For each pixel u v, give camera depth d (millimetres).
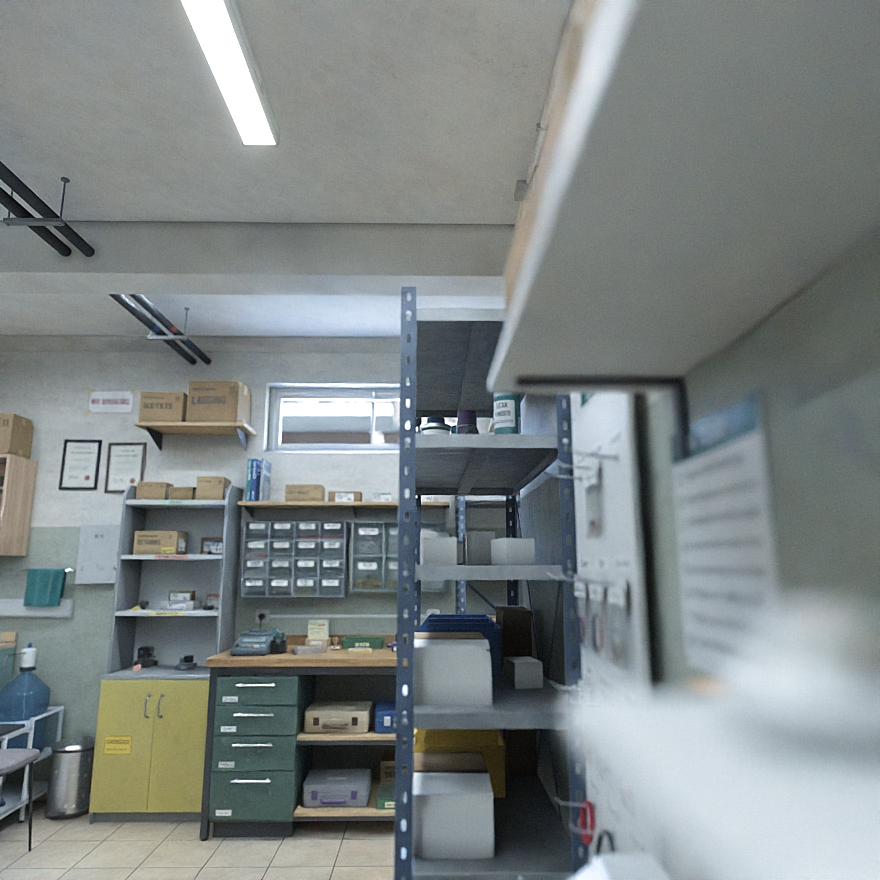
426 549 1415
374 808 3331
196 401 3997
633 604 956
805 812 159
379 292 2990
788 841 142
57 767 3568
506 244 2851
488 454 1531
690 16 289
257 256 2823
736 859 135
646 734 232
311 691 3774
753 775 187
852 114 352
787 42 304
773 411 628
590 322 654
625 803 211
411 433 1397
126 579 3841
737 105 345
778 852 136
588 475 1175
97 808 3452
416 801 1320
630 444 980
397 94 2082
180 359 4327
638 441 1034
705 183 416
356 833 3340
